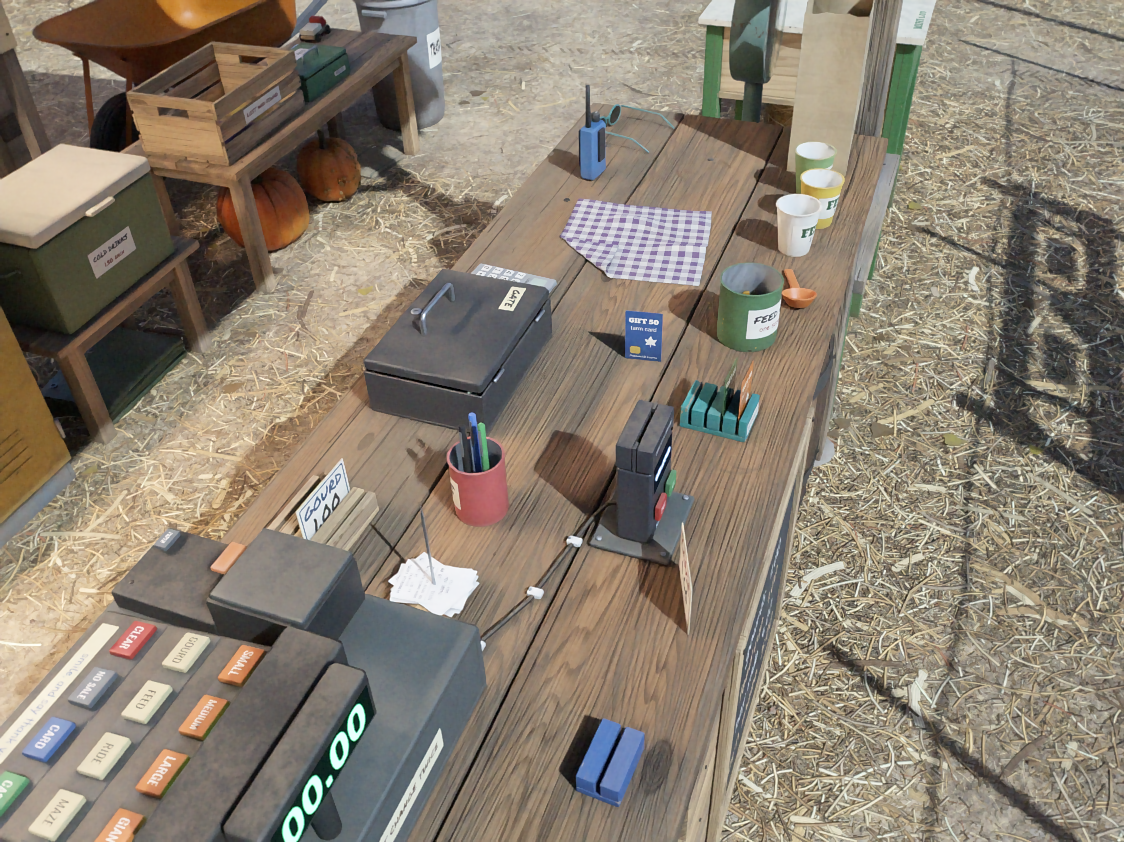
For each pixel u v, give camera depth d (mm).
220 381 3023
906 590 2323
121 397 2878
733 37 2096
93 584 2425
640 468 1131
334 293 3371
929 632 2231
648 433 1135
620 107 2137
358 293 3366
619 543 1213
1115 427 2724
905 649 2199
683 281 1662
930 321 3128
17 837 827
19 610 2371
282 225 3480
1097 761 1978
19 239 2418
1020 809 1909
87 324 2637
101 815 830
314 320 3253
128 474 2722
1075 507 2503
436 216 3748
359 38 3907
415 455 1361
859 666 2170
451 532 1249
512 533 1244
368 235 3658
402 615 1023
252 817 722
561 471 1326
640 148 2047
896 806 1924
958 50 4812
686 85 4599
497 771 999
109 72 4990
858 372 2947
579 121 2157
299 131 3314
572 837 944
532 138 4229
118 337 3094
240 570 978
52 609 2370
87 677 946
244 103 3385
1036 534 2440
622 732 1027
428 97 4263
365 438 1391
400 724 926
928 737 2033
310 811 769
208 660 948
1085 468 2608
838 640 2224
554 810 965
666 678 1075
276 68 3213
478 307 1462
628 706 1050
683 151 2030
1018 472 2605
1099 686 2108
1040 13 5160
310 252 3581
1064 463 2625
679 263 1705
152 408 2936
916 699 2102
